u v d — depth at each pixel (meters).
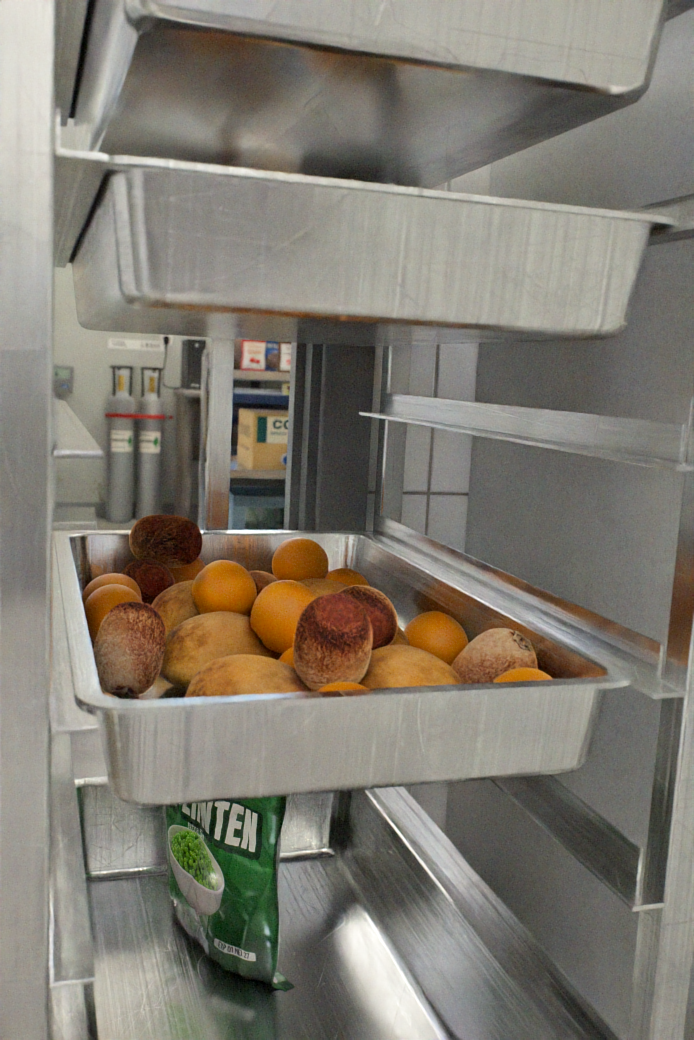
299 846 1.090
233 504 3.372
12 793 0.463
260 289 0.494
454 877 0.869
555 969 0.707
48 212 0.429
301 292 0.500
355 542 1.054
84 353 5.458
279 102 0.591
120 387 5.423
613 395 0.889
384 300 0.514
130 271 0.479
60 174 0.470
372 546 1.017
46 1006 0.485
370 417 1.149
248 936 0.851
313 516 1.164
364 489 1.161
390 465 1.066
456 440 1.198
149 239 0.473
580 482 0.944
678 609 0.579
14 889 0.471
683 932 0.598
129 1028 0.795
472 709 0.562
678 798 0.581
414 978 0.873
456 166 0.745
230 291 0.490
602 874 0.620
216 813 0.860
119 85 0.575
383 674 0.618
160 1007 0.823
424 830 0.942
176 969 0.876
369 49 0.495
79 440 0.509
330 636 0.580
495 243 0.523
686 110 0.787
